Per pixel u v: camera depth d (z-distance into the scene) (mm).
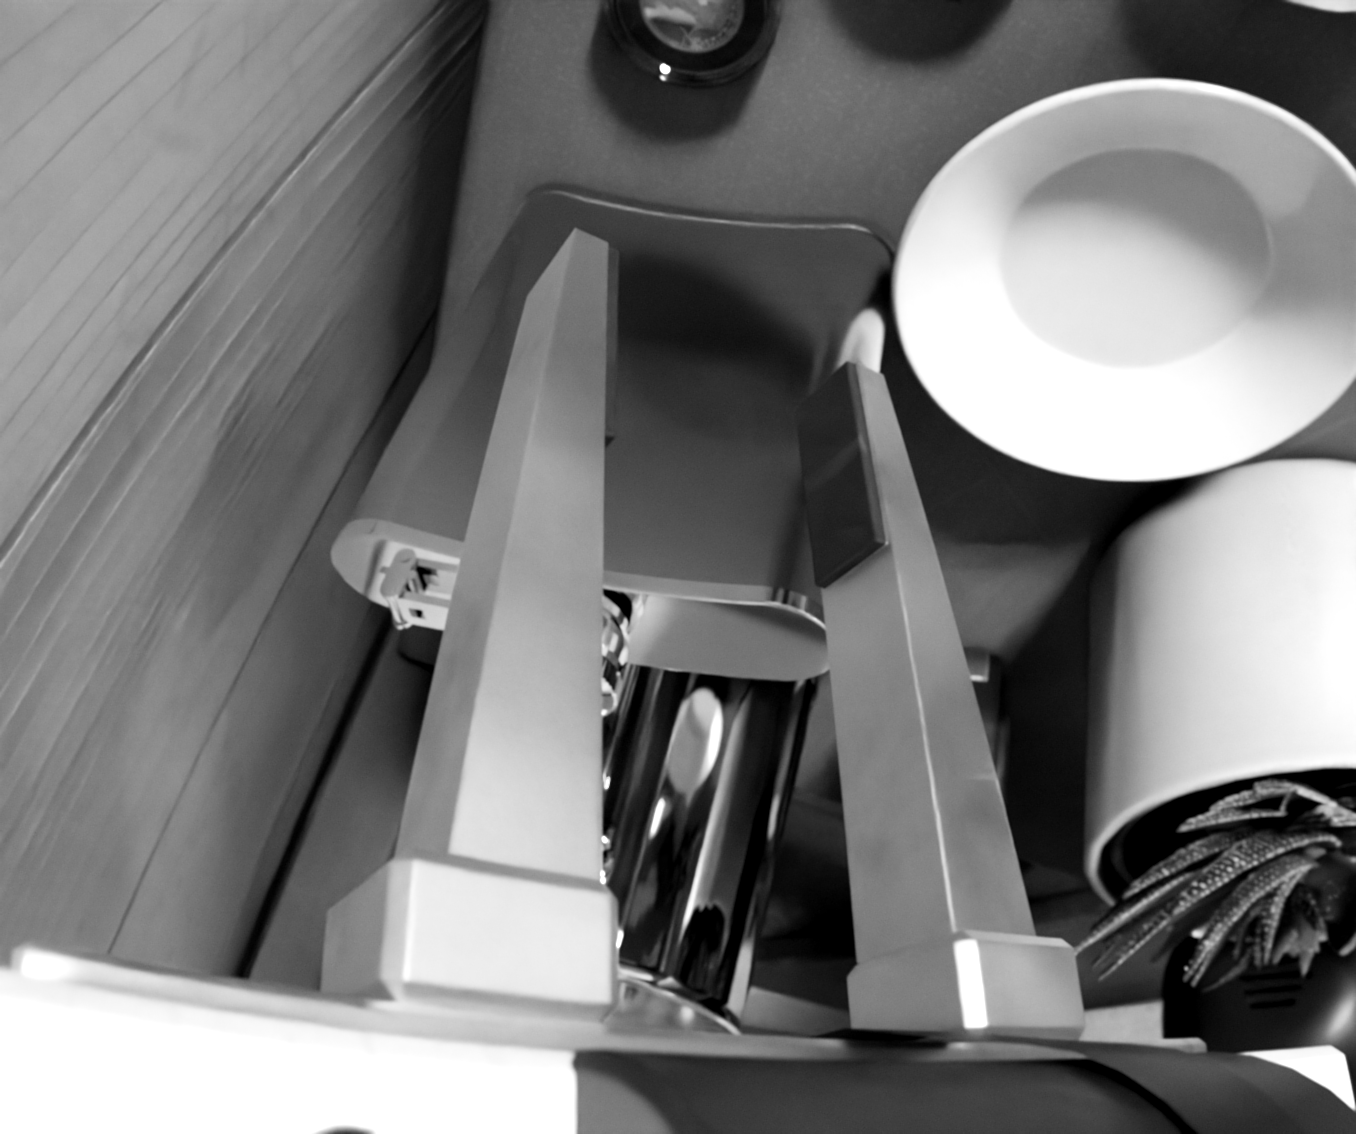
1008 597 341
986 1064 69
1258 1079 76
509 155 247
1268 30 180
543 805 87
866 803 124
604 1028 79
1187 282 223
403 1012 70
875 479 141
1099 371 249
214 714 260
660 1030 82
